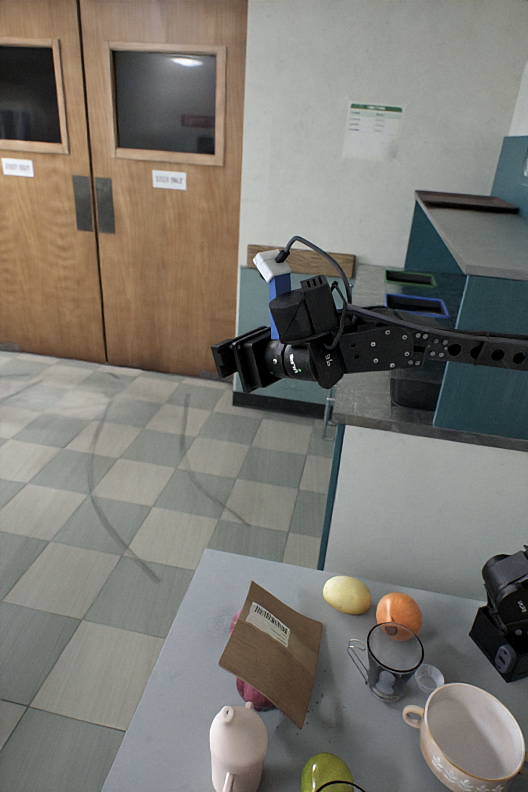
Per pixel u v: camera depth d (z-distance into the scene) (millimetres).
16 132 5905
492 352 619
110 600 1818
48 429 2796
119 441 2734
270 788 670
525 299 993
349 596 898
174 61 10508
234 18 2557
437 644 881
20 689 1512
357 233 2602
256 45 2337
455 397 1106
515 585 766
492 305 1010
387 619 849
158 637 1698
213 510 2285
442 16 2160
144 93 9851
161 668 811
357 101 2354
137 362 3520
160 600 1832
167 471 2522
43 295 3440
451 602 965
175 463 2587
